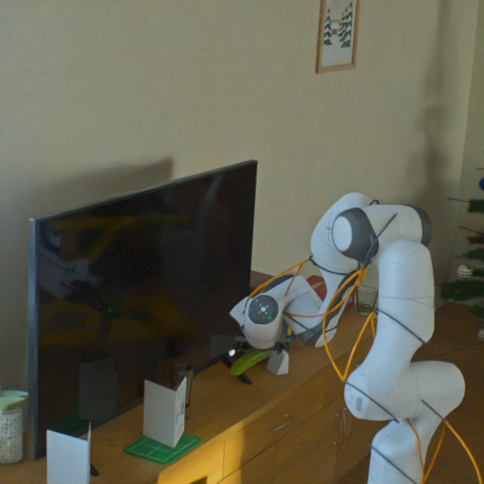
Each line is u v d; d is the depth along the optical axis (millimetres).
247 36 3557
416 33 4813
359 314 3855
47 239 2401
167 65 3192
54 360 2498
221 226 3049
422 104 5024
